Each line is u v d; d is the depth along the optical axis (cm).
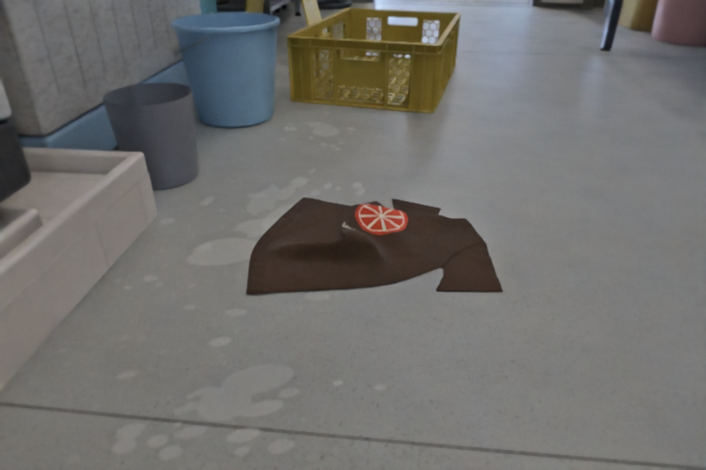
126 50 105.1
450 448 47.3
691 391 53.2
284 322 62.4
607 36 200.5
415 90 131.8
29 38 78.1
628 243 78.4
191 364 56.3
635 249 77.0
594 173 100.9
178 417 50.2
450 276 70.4
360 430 49.0
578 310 64.6
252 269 71.5
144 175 80.2
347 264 72.5
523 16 283.4
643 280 70.2
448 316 63.5
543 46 210.6
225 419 50.0
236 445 47.5
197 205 88.5
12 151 55.7
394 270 71.4
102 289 67.9
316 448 47.3
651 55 197.2
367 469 45.5
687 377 54.9
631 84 159.6
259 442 47.8
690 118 131.0
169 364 56.3
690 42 213.7
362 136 118.1
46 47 81.9
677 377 54.9
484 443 47.8
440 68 132.9
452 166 103.5
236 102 118.5
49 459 46.1
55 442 47.6
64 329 61.1
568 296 67.0
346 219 80.2
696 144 115.0
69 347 58.5
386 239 77.1
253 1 196.9
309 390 53.2
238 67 114.0
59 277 61.1
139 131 86.7
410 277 70.2
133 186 77.1
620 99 145.3
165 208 87.5
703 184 96.9
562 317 63.4
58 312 61.3
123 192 74.3
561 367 56.2
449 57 159.5
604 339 60.0
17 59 76.9
